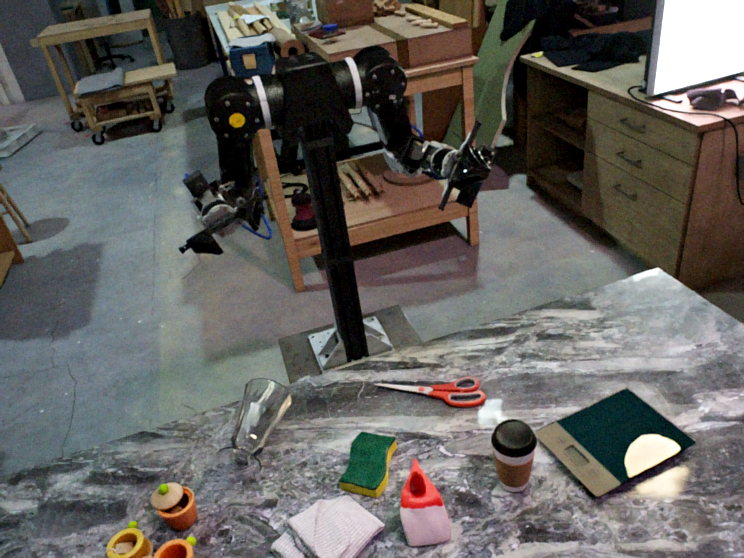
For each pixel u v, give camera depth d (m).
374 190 3.018
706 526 0.863
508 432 0.913
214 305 2.819
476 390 1.146
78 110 5.446
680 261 2.384
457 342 1.270
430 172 1.278
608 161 2.635
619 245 2.821
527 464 0.905
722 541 0.842
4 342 2.774
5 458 2.152
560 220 3.089
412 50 2.469
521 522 0.904
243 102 1.181
